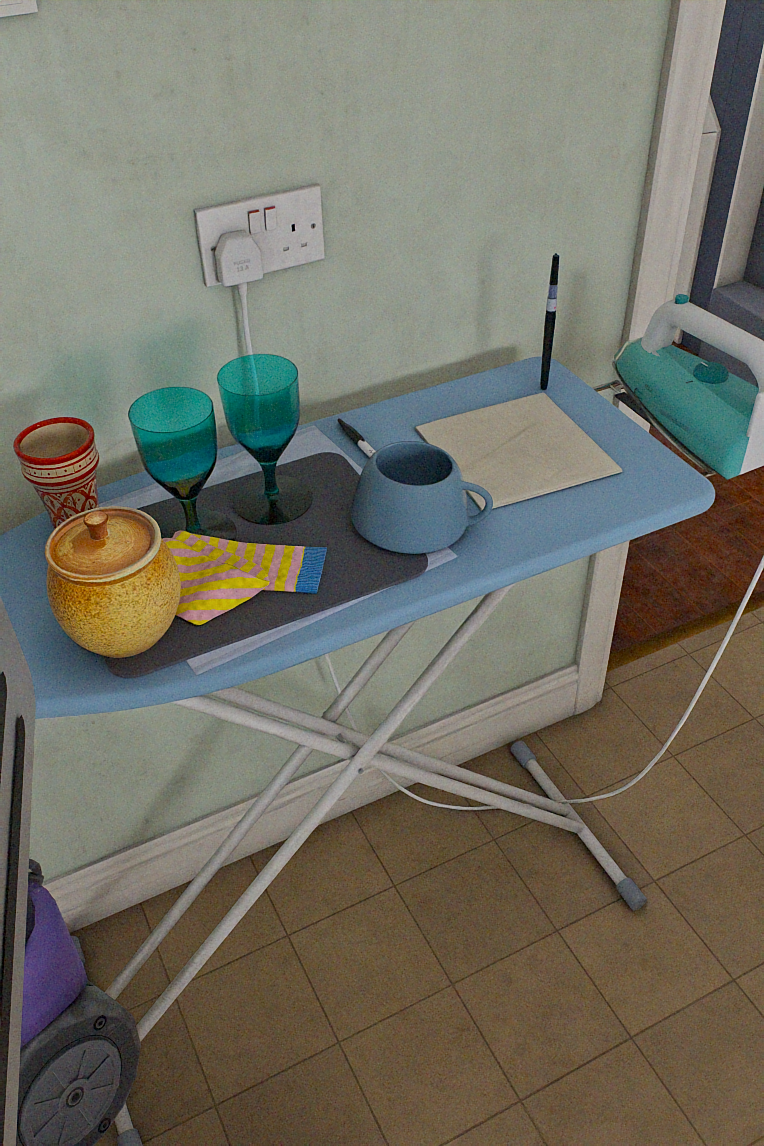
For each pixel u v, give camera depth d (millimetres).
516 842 1848
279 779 1459
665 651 2189
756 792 1917
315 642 997
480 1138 1485
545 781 1914
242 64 1046
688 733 2024
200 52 1021
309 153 1134
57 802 1562
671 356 1290
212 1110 1521
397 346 1345
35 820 1563
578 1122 1498
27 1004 619
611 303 1473
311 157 1138
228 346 1231
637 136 1321
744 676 2131
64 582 911
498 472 1185
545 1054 1570
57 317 1114
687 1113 1504
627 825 1870
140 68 1005
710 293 2959
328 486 1172
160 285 1146
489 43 1154
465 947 1702
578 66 1223
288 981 1665
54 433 1083
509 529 1115
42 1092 640
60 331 1125
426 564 1068
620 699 2092
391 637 1386
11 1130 240
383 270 1266
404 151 1185
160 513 1141
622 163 1336
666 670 2148
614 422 1263
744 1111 1504
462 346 1395
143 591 919
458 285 1332
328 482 1177
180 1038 1601
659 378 1292
